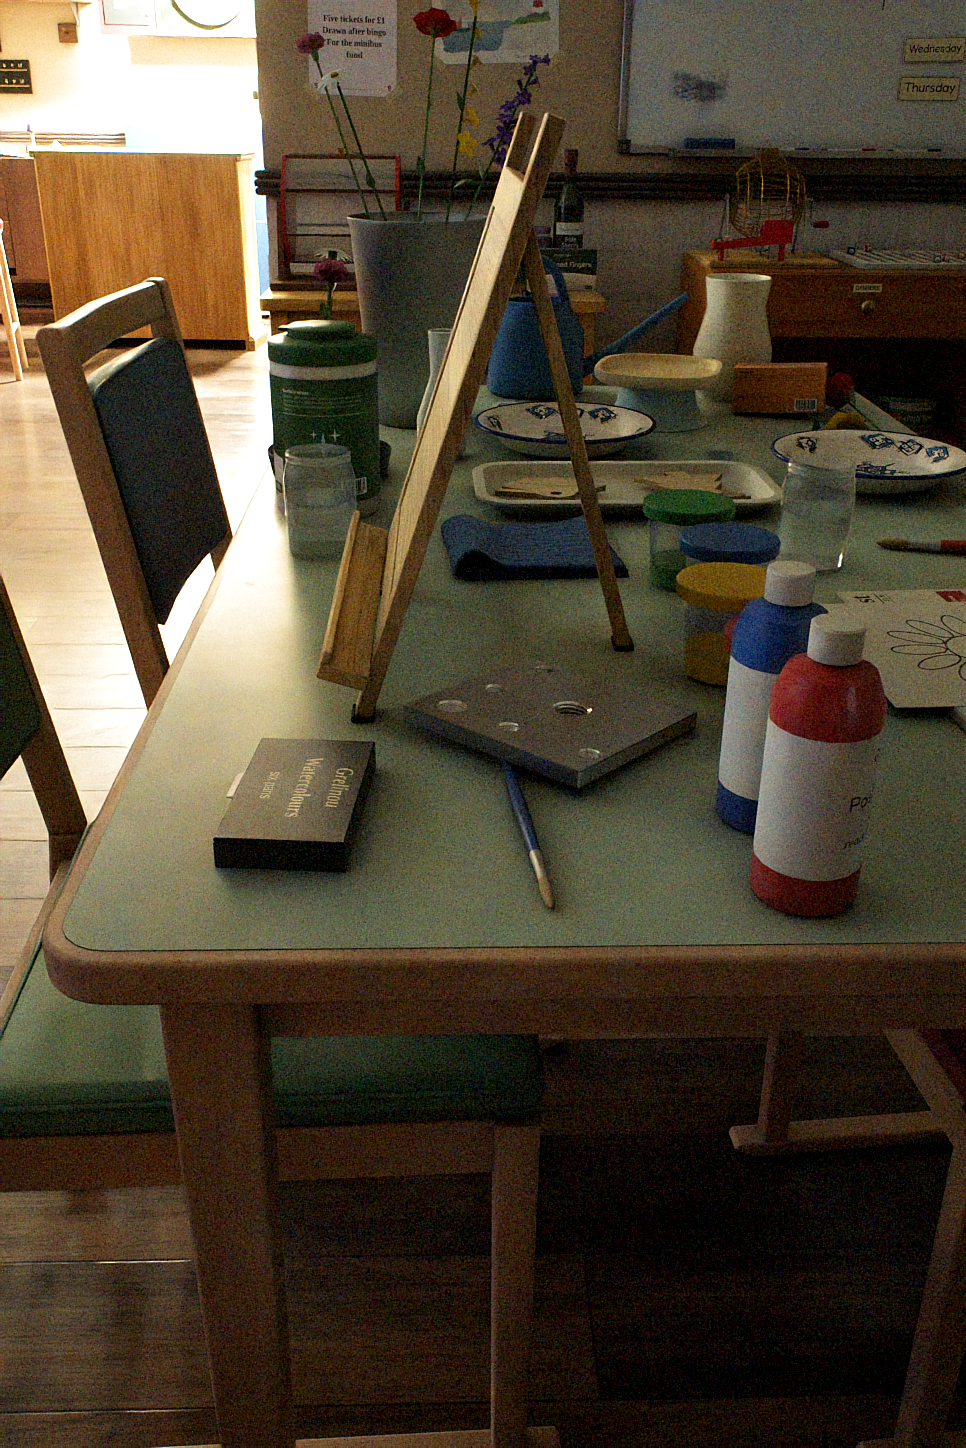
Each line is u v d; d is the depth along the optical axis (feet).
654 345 11.148
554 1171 4.970
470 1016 2.458
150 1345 4.255
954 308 9.605
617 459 5.185
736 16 10.038
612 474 4.837
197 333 21.446
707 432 5.636
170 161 20.315
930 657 3.251
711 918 2.247
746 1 9.995
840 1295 4.462
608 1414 4.047
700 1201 4.840
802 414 5.859
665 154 10.491
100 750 8.165
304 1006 2.435
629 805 2.609
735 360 6.080
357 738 2.872
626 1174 4.959
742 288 5.973
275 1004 2.431
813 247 10.839
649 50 10.121
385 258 5.283
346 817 2.425
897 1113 5.174
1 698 3.801
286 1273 4.523
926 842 2.488
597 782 2.696
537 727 2.791
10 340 18.720
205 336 21.460
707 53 10.143
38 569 11.319
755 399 5.889
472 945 2.167
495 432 5.085
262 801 2.478
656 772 2.740
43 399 17.809
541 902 2.287
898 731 2.933
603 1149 5.077
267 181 10.415
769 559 3.364
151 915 2.238
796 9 10.030
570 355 6.158
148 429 5.045
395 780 2.695
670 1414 4.049
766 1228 4.727
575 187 10.187
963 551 4.093
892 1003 2.476
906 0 10.026
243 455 15.076
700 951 2.162
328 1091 3.190
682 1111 5.274
